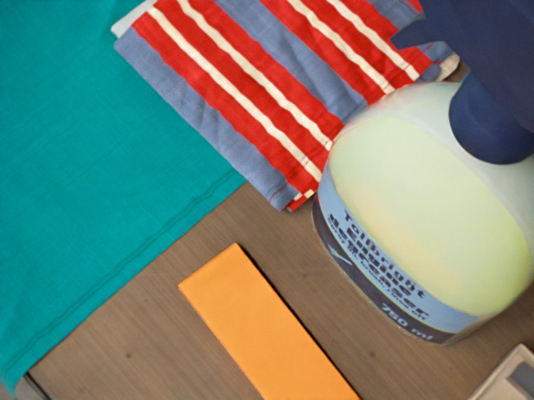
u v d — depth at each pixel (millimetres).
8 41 532
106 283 492
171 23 523
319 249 505
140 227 502
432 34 305
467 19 271
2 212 501
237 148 503
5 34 533
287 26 530
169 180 512
